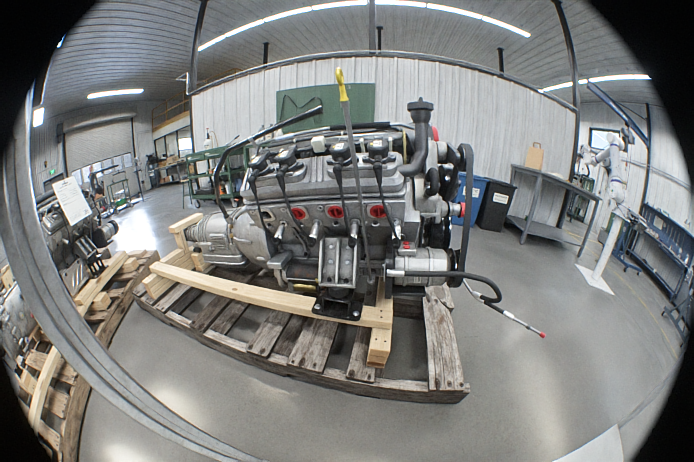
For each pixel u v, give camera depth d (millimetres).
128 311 868
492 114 1803
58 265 417
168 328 837
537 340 776
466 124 1982
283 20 2811
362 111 2187
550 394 492
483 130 1950
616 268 1387
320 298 713
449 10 1790
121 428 305
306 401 633
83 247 618
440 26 2661
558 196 1958
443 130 2106
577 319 825
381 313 661
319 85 2098
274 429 525
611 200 2504
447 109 1956
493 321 949
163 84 4322
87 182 3536
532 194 2111
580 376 487
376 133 494
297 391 667
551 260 1574
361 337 753
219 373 685
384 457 451
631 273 1216
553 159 1755
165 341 762
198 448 138
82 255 601
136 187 6084
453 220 2265
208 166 2927
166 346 738
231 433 480
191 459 347
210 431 465
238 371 711
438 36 3164
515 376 634
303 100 2236
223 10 1802
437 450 447
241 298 731
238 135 2460
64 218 415
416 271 498
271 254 761
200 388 605
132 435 310
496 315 987
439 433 501
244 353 691
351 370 627
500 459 347
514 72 3526
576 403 382
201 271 1096
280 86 2201
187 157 2430
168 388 559
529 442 354
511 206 2289
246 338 867
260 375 710
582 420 291
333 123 2334
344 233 663
